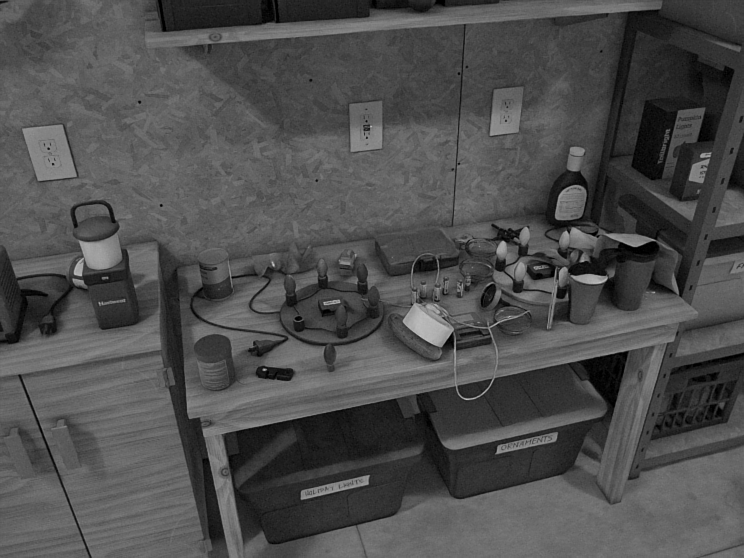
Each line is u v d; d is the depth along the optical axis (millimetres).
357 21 1405
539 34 1786
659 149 1866
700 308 1963
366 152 1829
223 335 1445
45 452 1520
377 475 1903
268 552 1977
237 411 1462
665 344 1767
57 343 1436
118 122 1610
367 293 1720
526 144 1954
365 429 1960
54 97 1543
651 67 1933
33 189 1639
